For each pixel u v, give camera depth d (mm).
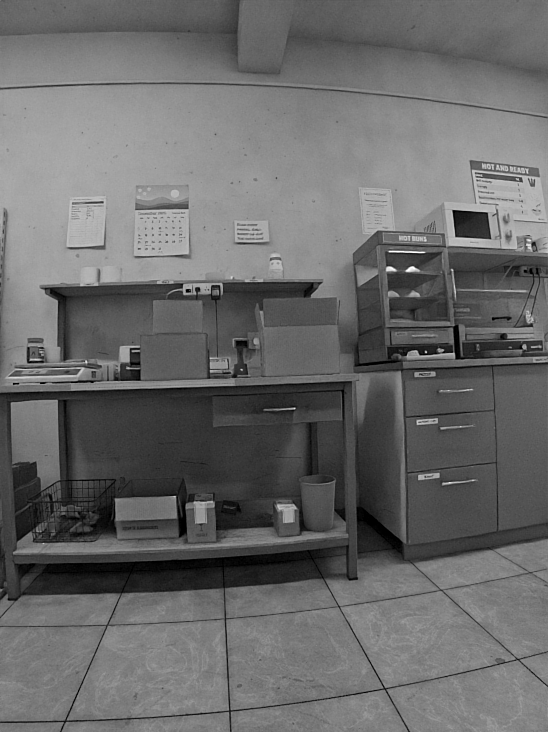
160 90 2180
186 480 2035
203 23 2170
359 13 2121
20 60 2099
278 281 1926
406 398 1585
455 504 1577
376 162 2296
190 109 2191
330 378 1484
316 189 2237
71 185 2080
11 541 1334
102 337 2041
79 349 2023
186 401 2066
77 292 1935
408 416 1581
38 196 2055
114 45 2171
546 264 2148
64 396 1400
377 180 2287
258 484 2075
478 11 2066
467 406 1614
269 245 2180
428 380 1602
